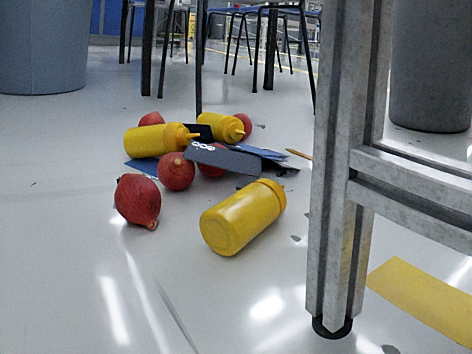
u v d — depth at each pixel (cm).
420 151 22.3
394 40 110.9
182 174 46.7
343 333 23.8
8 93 78.2
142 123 65.8
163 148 55.7
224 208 35.5
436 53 97.9
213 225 34.4
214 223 34.3
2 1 75.8
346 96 22.9
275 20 155.0
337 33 24.5
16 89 79.8
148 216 36.0
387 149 23.2
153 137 55.7
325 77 24.6
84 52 107.3
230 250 33.2
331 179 24.9
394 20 111.4
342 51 24.7
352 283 24.7
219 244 34.1
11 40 78.2
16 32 79.0
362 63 22.8
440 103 98.1
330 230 23.4
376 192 20.6
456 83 98.1
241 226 34.6
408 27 103.4
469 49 98.7
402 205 19.0
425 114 99.5
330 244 23.3
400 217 18.9
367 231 24.9
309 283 25.0
